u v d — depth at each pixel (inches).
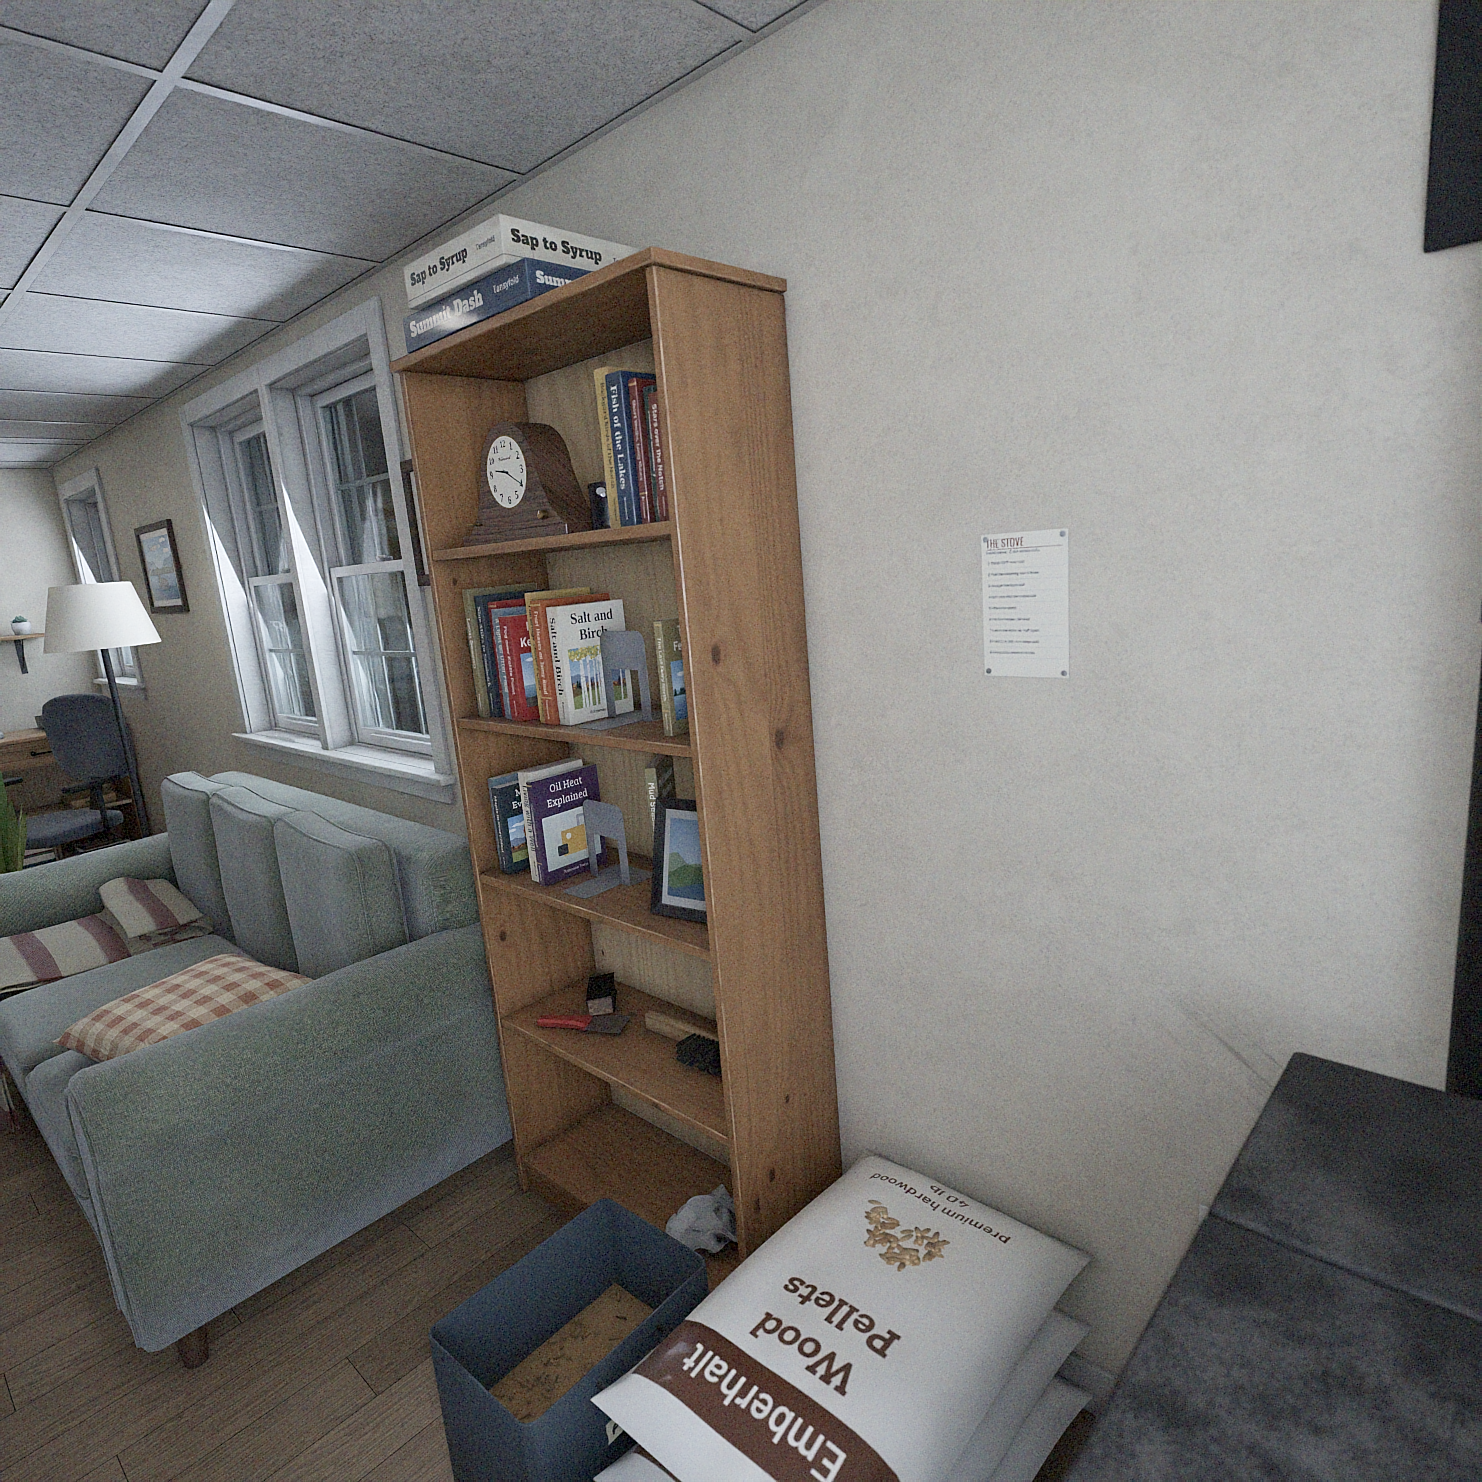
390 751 114.52
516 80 56.16
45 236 73.48
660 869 63.46
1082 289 44.38
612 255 61.24
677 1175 77.12
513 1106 80.24
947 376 50.10
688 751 54.62
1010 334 47.25
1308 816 42.29
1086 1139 53.86
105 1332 70.04
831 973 65.46
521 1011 79.42
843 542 57.11
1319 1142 32.42
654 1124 84.44
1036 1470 51.62
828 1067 66.11
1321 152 37.03
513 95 57.89
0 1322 71.92
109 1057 71.47
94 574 193.21
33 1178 89.91
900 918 60.10
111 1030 72.79
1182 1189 50.34
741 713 56.22
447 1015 76.33
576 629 64.89
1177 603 44.32
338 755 114.95
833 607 58.68
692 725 53.67
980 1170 59.79
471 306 59.25
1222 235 39.96
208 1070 63.44
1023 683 50.71
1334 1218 28.91
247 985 77.21
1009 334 47.28
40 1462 59.77
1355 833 41.12
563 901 67.85
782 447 57.07
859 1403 43.10
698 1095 64.79
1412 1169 30.74
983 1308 48.66
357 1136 72.47
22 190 65.15
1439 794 38.69
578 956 84.28
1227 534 42.21
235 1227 66.12
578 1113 85.77
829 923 64.60
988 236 47.00
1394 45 34.87
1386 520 38.03
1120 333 43.61
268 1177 67.61
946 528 52.02
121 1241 61.07
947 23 46.23
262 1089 65.46
